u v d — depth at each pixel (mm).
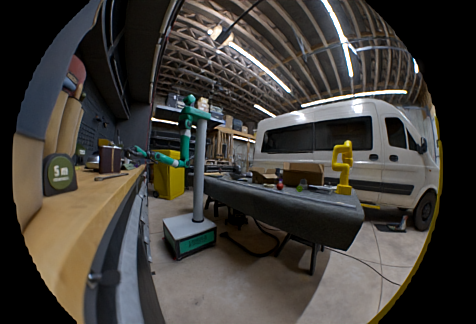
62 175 92
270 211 797
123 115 1285
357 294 340
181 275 800
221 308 533
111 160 351
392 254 447
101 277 53
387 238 754
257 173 1342
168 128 5208
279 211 739
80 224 57
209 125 4648
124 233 226
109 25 196
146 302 208
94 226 76
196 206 1299
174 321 379
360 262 660
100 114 804
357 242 997
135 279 133
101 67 418
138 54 665
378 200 1241
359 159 1583
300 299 534
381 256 551
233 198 1125
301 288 636
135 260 179
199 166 1288
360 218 371
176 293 610
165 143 4948
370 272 464
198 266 941
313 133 2393
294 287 664
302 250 1139
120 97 873
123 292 89
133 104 1460
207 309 516
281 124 3152
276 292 648
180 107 3270
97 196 127
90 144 696
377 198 1258
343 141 4203
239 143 7934
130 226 271
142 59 737
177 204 2597
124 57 615
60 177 88
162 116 3604
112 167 357
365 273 493
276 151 3208
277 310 485
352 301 307
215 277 827
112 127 1230
